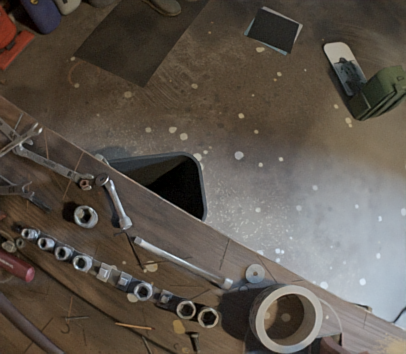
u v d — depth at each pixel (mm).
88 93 1539
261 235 1432
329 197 1501
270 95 1610
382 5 1906
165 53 1622
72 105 1517
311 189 1503
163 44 1634
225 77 1615
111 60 1590
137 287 425
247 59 1655
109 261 461
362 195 1518
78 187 484
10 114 505
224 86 1601
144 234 476
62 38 1614
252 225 1440
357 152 1574
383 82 1328
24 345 412
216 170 1490
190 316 420
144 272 462
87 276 453
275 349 402
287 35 1719
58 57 1581
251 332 450
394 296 1399
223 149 1518
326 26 1775
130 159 1081
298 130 1574
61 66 1568
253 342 447
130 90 1558
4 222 459
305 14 1784
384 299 1392
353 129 1606
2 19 1328
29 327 401
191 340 442
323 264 1419
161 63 1609
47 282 444
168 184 1384
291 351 402
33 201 463
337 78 1679
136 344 433
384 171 1562
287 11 1776
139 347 432
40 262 450
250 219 1446
